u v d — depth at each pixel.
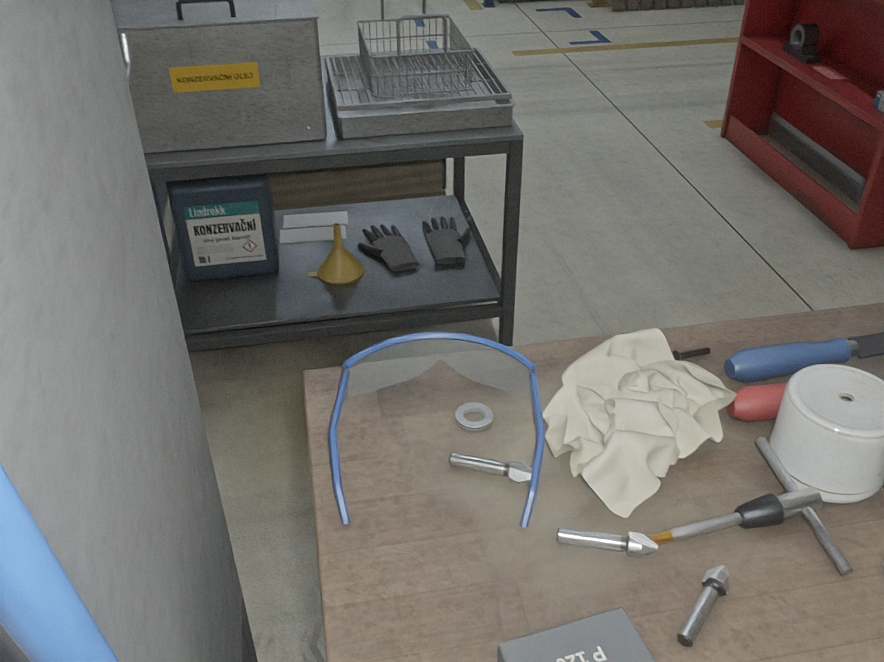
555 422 0.606
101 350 0.340
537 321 2.346
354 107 1.791
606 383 0.687
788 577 0.539
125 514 0.348
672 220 2.823
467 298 2.075
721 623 0.512
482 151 1.818
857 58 2.817
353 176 2.595
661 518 0.580
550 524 0.576
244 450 1.932
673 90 3.834
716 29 4.609
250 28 1.632
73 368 0.298
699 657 0.493
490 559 0.552
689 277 2.530
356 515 0.583
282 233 2.339
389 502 0.593
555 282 2.511
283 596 1.606
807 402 0.576
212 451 1.930
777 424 0.604
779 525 0.574
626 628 0.486
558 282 2.511
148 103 1.677
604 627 0.487
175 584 0.435
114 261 0.380
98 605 0.296
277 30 1.643
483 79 1.916
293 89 1.715
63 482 0.273
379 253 2.220
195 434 0.557
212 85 1.680
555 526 0.575
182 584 0.454
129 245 0.416
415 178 2.637
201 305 2.055
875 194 2.553
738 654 0.494
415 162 2.606
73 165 0.328
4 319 0.237
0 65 0.257
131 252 0.419
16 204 0.257
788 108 3.244
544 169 3.152
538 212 2.873
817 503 0.569
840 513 0.583
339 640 0.503
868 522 0.576
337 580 0.539
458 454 0.617
